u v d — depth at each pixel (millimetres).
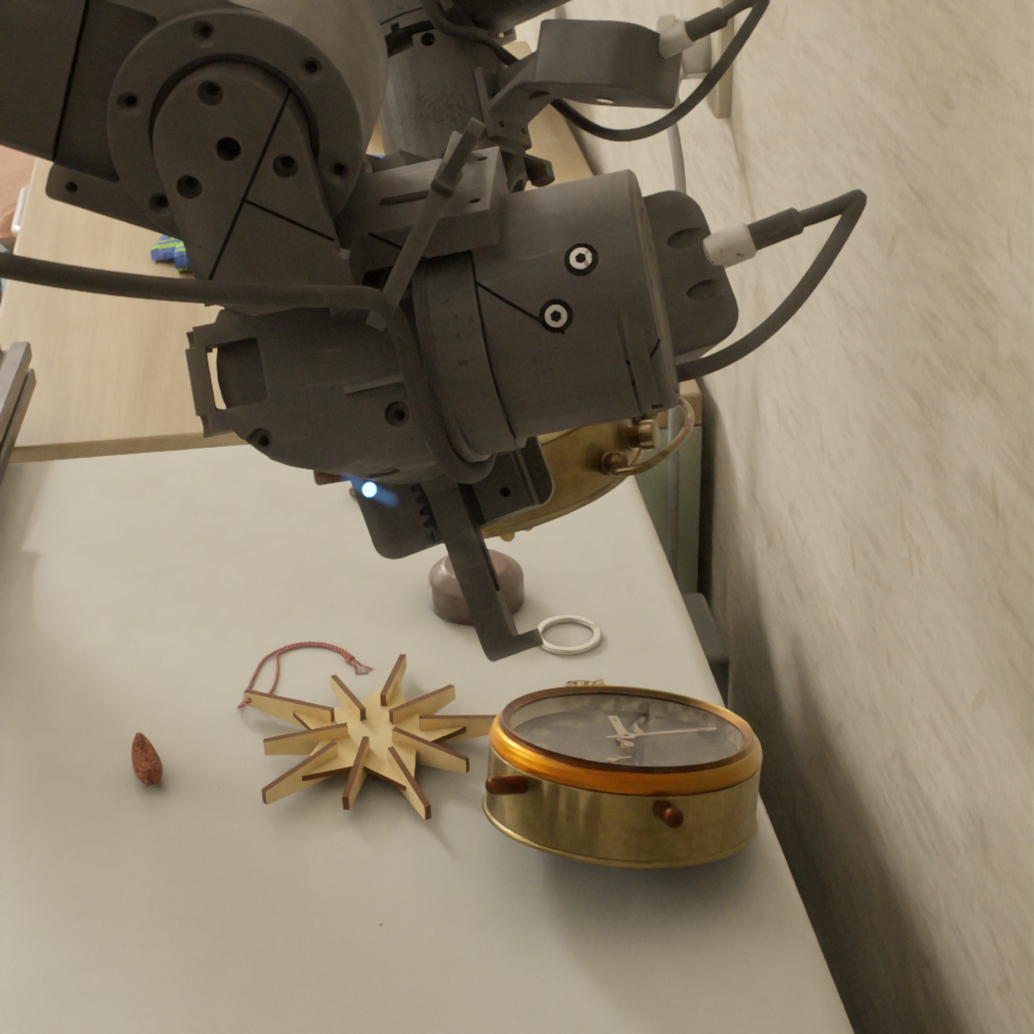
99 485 1091
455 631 955
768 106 1051
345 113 448
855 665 974
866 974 1003
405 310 489
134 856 811
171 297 407
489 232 468
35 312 1365
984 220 743
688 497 1270
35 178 1603
